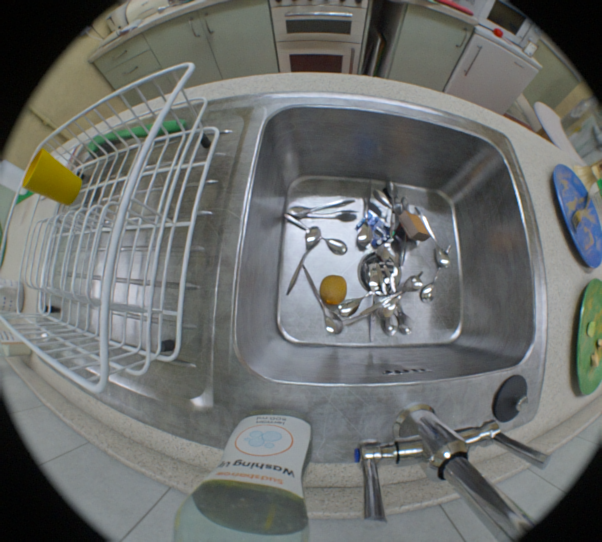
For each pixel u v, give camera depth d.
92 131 0.290
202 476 0.170
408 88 0.273
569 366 0.189
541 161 0.253
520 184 0.239
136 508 0.090
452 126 0.257
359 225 0.402
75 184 0.218
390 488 0.171
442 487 0.153
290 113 0.275
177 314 0.197
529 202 0.232
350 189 0.427
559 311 0.206
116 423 0.192
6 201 0.258
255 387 0.203
